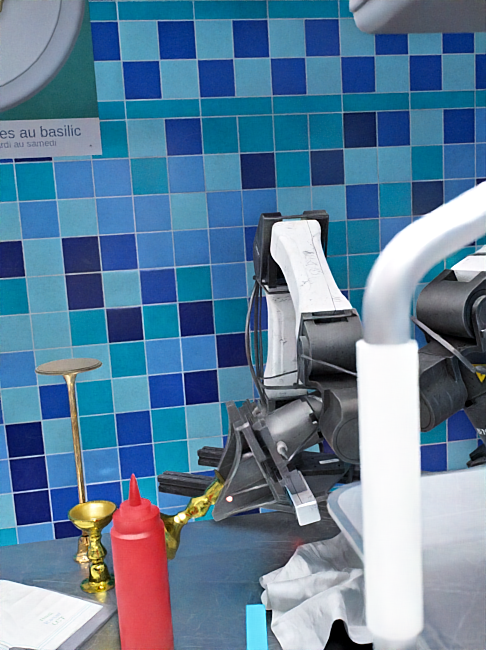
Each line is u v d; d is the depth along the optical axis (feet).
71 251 6.484
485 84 6.938
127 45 6.307
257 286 3.422
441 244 0.835
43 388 6.623
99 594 2.830
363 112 6.767
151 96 6.407
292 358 3.427
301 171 6.747
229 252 6.740
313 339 2.489
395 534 0.873
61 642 2.481
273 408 3.527
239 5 6.424
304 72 6.614
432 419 2.274
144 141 6.454
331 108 6.708
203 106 6.500
